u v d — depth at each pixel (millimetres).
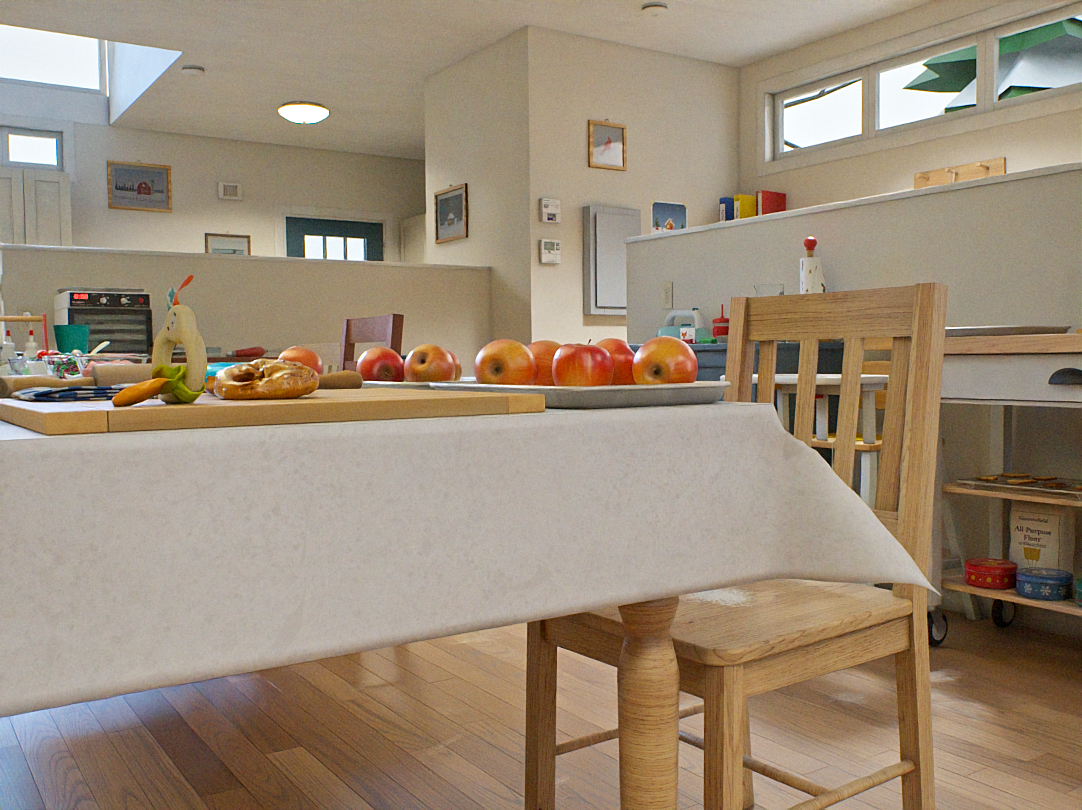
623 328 5867
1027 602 2622
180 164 7937
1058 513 2742
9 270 4511
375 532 895
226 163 8131
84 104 7541
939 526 2813
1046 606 2580
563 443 1004
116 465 777
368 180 8803
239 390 965
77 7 5100
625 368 1274
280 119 7502
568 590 1012
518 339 5637
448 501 935
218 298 5018
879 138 5443
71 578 764
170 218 7909
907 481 1510
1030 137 4747
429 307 5657
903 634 1492
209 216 8072
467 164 6040
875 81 5542
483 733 2223
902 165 5335
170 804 1883
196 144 7998
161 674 799
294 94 6806
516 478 975
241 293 5080
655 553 1072
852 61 5571
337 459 874
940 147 5144
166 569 800
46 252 4590
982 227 3114
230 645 829
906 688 1517
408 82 6546
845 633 1411
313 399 965
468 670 2676
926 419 1495
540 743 1567
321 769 2036
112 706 2426
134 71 6891
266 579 844
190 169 7979
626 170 5819
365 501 889
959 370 2708
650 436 1065
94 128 7588
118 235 7705
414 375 1490
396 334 2928
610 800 1878
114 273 4751
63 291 4412
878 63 5522
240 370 990
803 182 5899
